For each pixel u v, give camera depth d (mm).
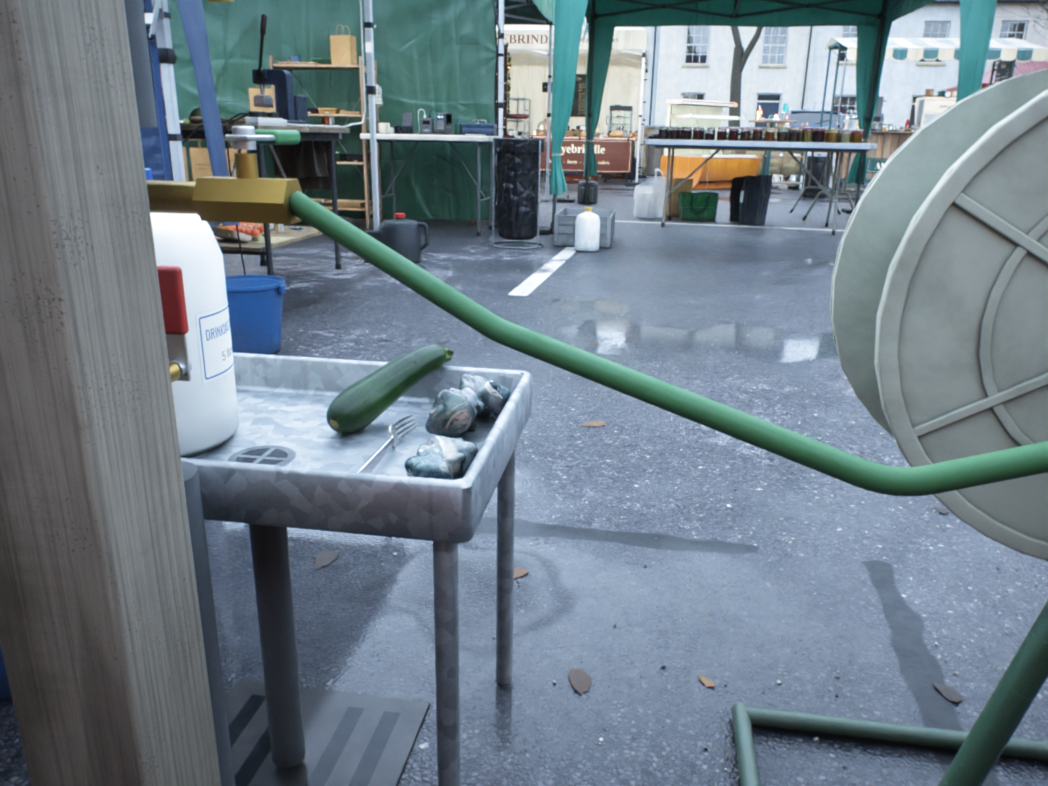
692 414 494
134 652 574
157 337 577
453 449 778
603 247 5601
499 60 6348
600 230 5565
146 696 592
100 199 508
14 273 482
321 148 4518
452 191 6716
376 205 4715
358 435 924
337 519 715
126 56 524
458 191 6706
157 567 595
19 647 572
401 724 1047
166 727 621
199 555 686
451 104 6498
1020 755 1008
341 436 920
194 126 3454
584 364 519
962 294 602
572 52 5949
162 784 620
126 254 537
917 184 737
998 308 601
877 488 456
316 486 708
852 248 763
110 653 561
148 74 580
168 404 596
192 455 851
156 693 604
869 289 772
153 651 597
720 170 12360
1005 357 610
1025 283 593
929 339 615
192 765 662
